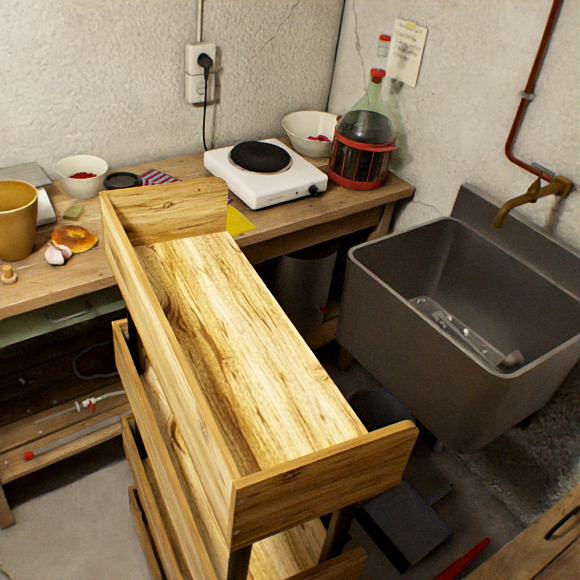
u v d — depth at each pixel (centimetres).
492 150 163.0
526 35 144.3
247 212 166.2
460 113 168.2
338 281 240.2
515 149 157.0
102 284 138.4
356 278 154.1
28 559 168.9
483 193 167.5
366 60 192.1
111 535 177.9
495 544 187.7
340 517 90.5
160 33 163.1
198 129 188.6
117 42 157.8
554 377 146.4
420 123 181.2
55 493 186.6
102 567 169.9
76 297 140.8
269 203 166.1
